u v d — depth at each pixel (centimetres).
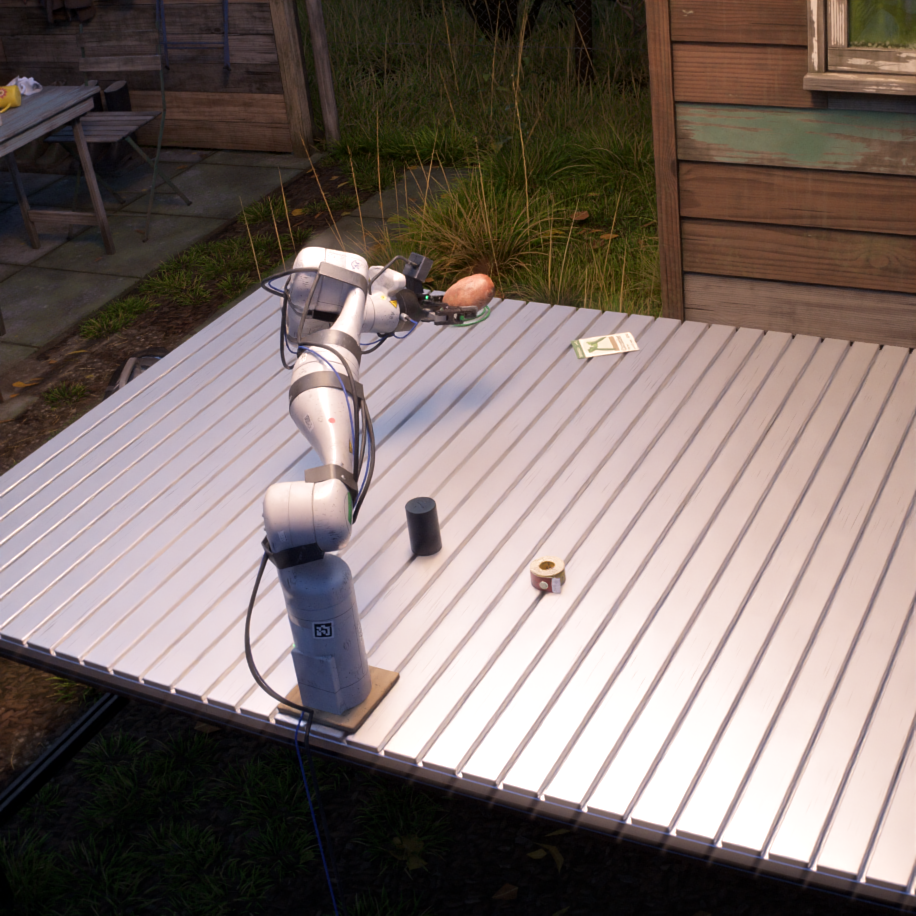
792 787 171.6
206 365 290.0
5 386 472.6
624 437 250.5
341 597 182.8
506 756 180.3
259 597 217.0
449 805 282.7
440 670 197.7
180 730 310.3
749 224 321.1
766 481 231.6
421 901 260.5
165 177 595.1
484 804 181.2
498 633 203.2
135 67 583.7
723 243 325.6
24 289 548.6
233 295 521.2
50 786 296.1
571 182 582.8
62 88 543.4
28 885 270.3
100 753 304.5
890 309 315.6
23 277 560.0
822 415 248.5
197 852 276.4
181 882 269.4
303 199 606.9
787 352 270.7
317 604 181.5
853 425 244.4
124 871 273.0
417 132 636.9
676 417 253.0
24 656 216.5
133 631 211.3
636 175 574.3
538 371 273.6
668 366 270.3
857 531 216.4
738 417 251.1
